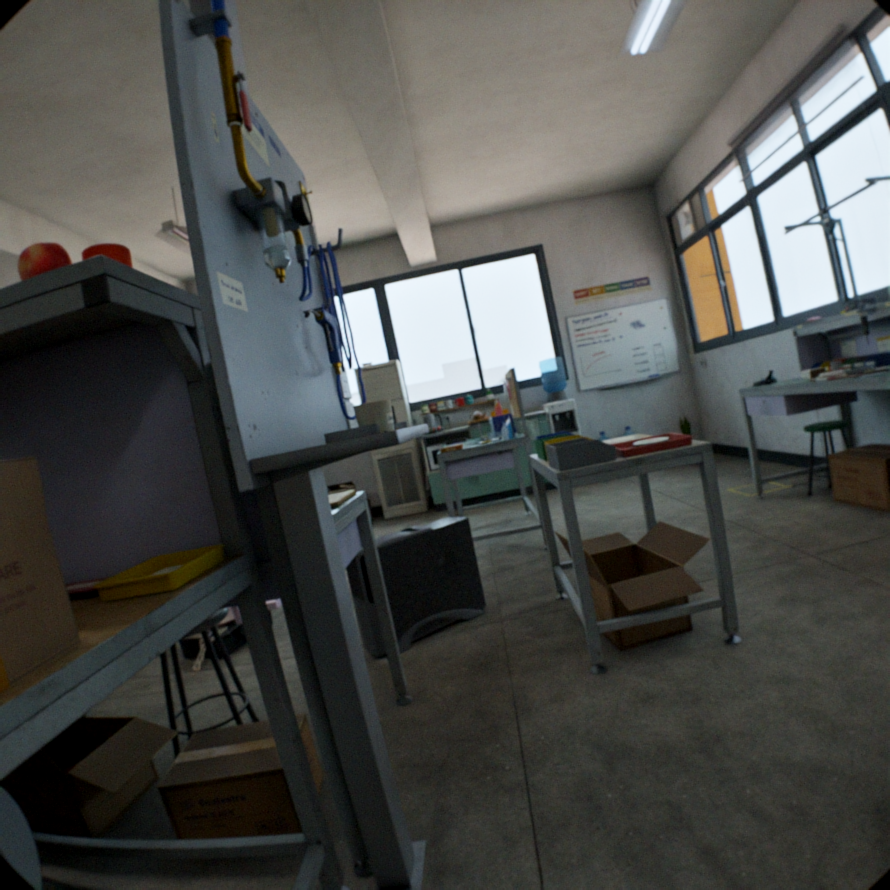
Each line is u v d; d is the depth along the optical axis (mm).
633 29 2485
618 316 5950
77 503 968
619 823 1091
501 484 5546
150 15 2179
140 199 3906
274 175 1046
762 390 3215
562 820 1140
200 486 957
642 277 5930
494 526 4383
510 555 3435
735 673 1570
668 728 1389
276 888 1063
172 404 951
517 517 4554
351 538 1690
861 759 1061
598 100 3863
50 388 958
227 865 1151
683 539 2048
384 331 6113
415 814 1255
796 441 4172
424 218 4654
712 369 5443
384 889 1018
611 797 1179
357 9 2059
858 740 1125
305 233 1224
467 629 2383
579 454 1752
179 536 964
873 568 2022
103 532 969
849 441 3472
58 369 955
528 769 1351
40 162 3045
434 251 5657
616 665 1798
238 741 1357
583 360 5991
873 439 3248
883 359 2784
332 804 1344
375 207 5127
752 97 3644
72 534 972
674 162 5197
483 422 5524
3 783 1294
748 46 3317
